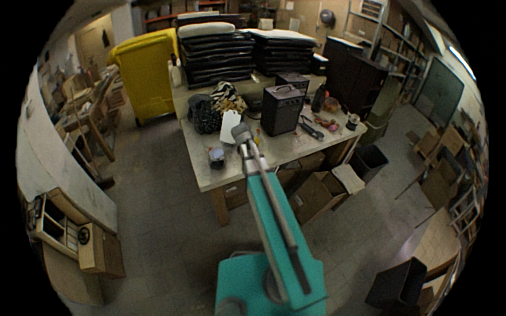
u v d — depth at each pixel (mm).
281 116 984
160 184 1709
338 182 1441
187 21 1087
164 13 3917
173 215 1496
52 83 2004
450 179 1110
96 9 1734
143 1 3448
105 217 1157
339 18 2330
